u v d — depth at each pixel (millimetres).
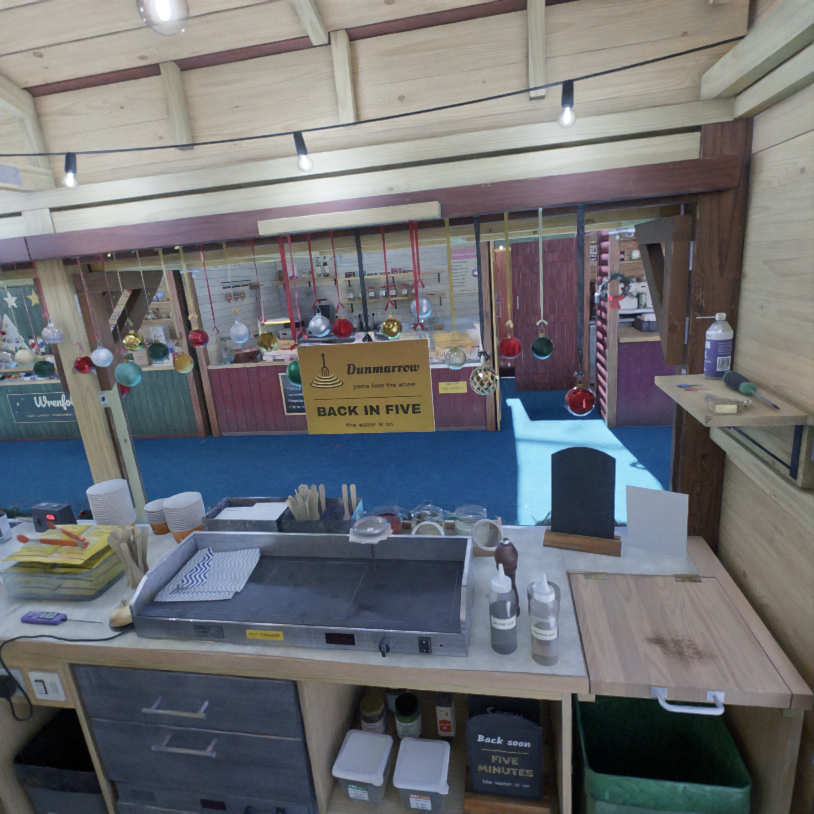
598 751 1478
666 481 4004
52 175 1589
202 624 1177
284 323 7577
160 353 1542
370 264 7612
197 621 1177
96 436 1738
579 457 1399
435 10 1257
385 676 1092
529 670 1036
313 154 1359
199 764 1303
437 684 1097
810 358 983
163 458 5562
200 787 1326
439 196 1276
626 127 1216
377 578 1272
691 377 1230
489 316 5199
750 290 1214
